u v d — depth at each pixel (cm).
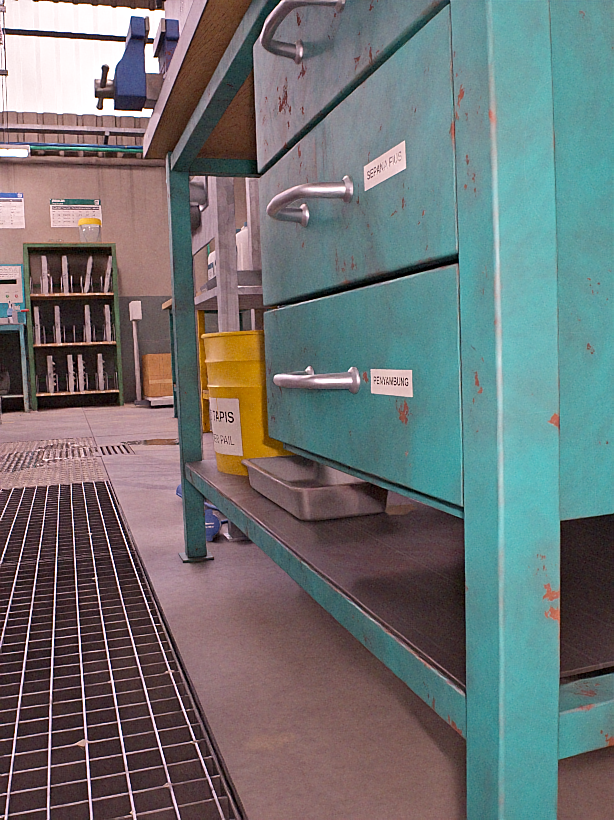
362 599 62.2
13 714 87.6
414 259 48.0
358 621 61.4
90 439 398.3
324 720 82.7
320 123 63.0
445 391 45.2
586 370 45.7
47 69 715.0
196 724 83.0
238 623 114.5
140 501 217.1
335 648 103.3
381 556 75.1
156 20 743.6
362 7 53.0
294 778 71.3
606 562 69.5
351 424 60.5
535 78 38.2
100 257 720.0
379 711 84.3
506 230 38.2
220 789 72.3
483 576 41.2
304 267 69.5
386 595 63.0
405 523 89.1
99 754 79.8
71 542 173.6
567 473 45.8
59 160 701.2
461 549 76.5
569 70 44.0
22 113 713.2
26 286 658.6
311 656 100.8
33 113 714.1
